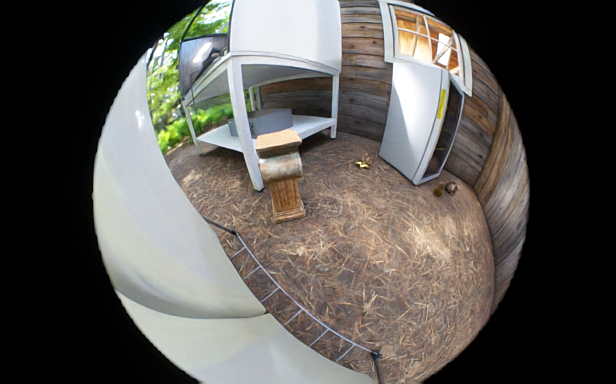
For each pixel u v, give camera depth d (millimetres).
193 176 942
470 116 474
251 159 610
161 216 102
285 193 531
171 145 1704
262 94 1830
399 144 828
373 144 1316
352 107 1313
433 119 485
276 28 265
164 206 124
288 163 409
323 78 1233
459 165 856
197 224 262
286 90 1578
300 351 129
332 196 728
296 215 606
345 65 997
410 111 623
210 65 319
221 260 269
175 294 55
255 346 78
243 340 75
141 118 64
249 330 109
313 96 1464
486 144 441
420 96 493
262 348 83
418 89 477
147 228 61
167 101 1863
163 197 131
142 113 63
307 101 1558
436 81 324
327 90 1323
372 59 799
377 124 1279
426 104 482
